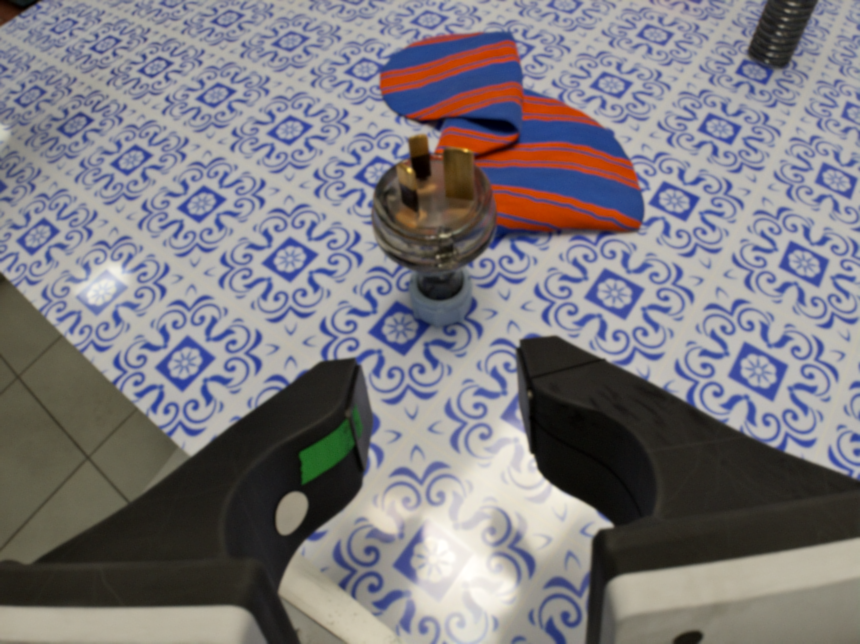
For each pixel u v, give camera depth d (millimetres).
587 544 177
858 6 335
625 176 254
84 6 392
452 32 330
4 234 268
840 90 287
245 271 244
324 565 179
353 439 106
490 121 273
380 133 285
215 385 215
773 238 236
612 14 333
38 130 312
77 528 946
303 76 316
